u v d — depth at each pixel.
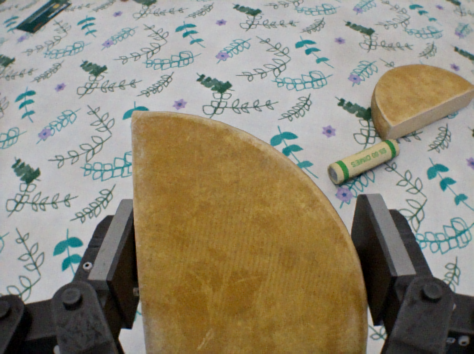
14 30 0.490
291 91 0.392
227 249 0.105
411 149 0.348
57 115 0.383
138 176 0.108
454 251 0.288
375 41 0.444
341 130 0.362
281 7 0.486
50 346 0.080
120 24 0.475
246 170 0.106
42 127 0.375
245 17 0.472
